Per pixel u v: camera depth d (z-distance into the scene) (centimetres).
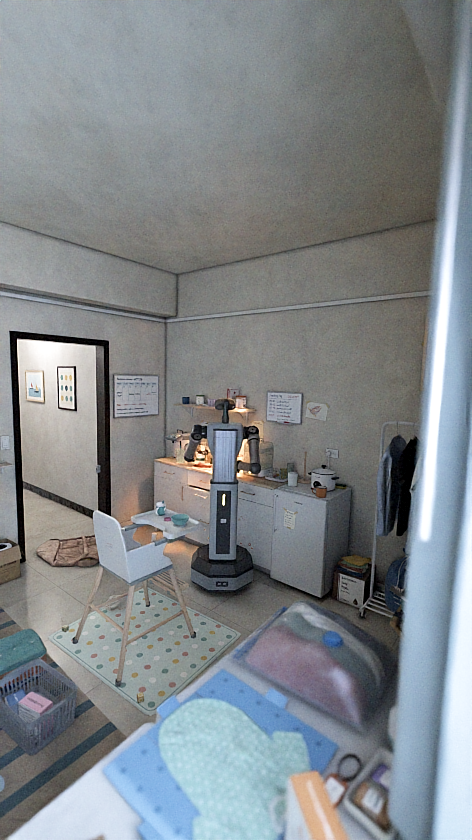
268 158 212.1
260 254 376.6
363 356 327.0
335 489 335.2
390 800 75.1
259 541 352.2
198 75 155.0
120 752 107.2
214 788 97.3
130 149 206.9
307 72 152.1
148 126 187.4
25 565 362.0
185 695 126.9
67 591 320.5
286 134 190.9
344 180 233.4
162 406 485.3
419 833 69.7
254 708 121.7
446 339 61.5
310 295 353.2
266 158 212.2
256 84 159.0
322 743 110.6
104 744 188.2
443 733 58.8
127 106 173.9
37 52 145.8
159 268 434.4
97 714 204.7
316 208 272.5
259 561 354.0
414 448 277.0
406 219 287.1
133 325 440.7
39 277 337.2
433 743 67.2
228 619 288.7
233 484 316.2
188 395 461.9
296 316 363.8
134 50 143.8
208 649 256.0
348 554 349.1
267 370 388.7
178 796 95.7
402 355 307.5
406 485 266.9
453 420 61.5
